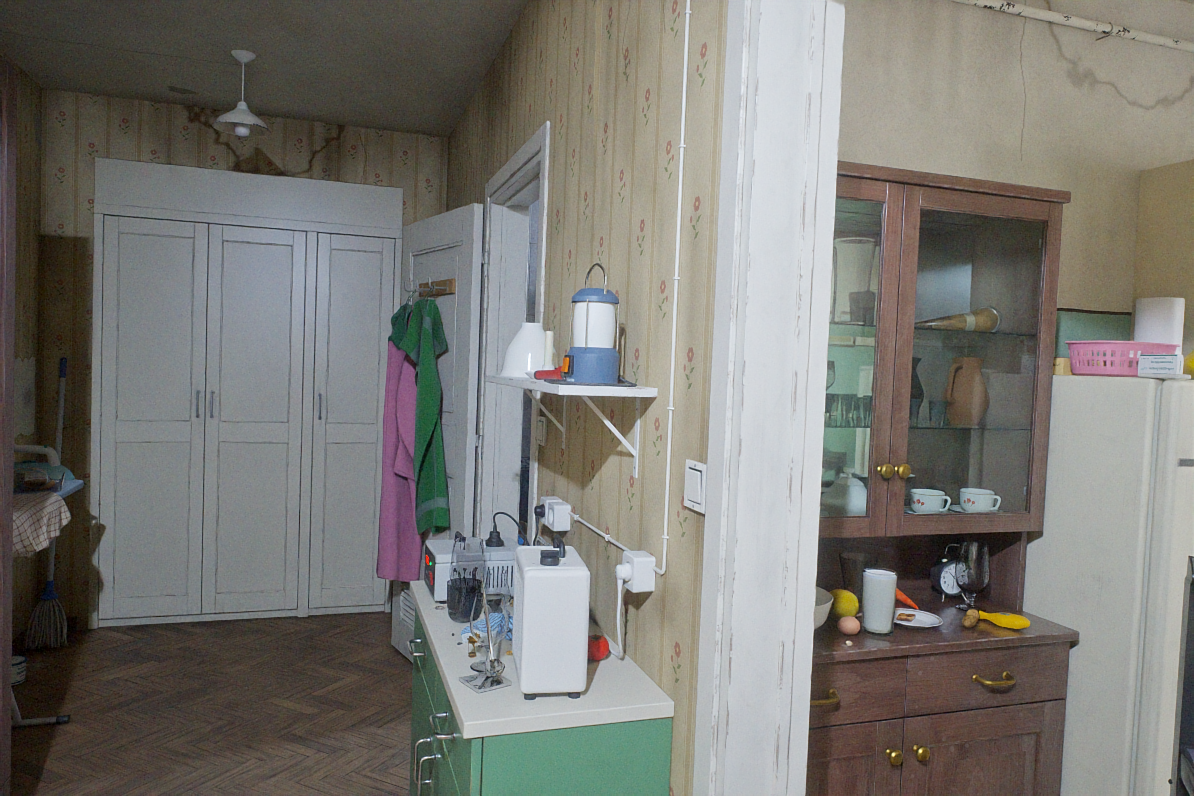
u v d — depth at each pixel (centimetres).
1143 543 191.0
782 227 129.8
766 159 128.3
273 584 436.3
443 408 353.0
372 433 447.4
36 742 291.8
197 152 413.5
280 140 425.2
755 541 131.2
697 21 148.0
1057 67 243.7
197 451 420.8
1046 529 215.7
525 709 144.2
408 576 369.8
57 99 393.6
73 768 275.0
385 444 363.8
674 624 151.2
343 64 343.3
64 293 398.6
